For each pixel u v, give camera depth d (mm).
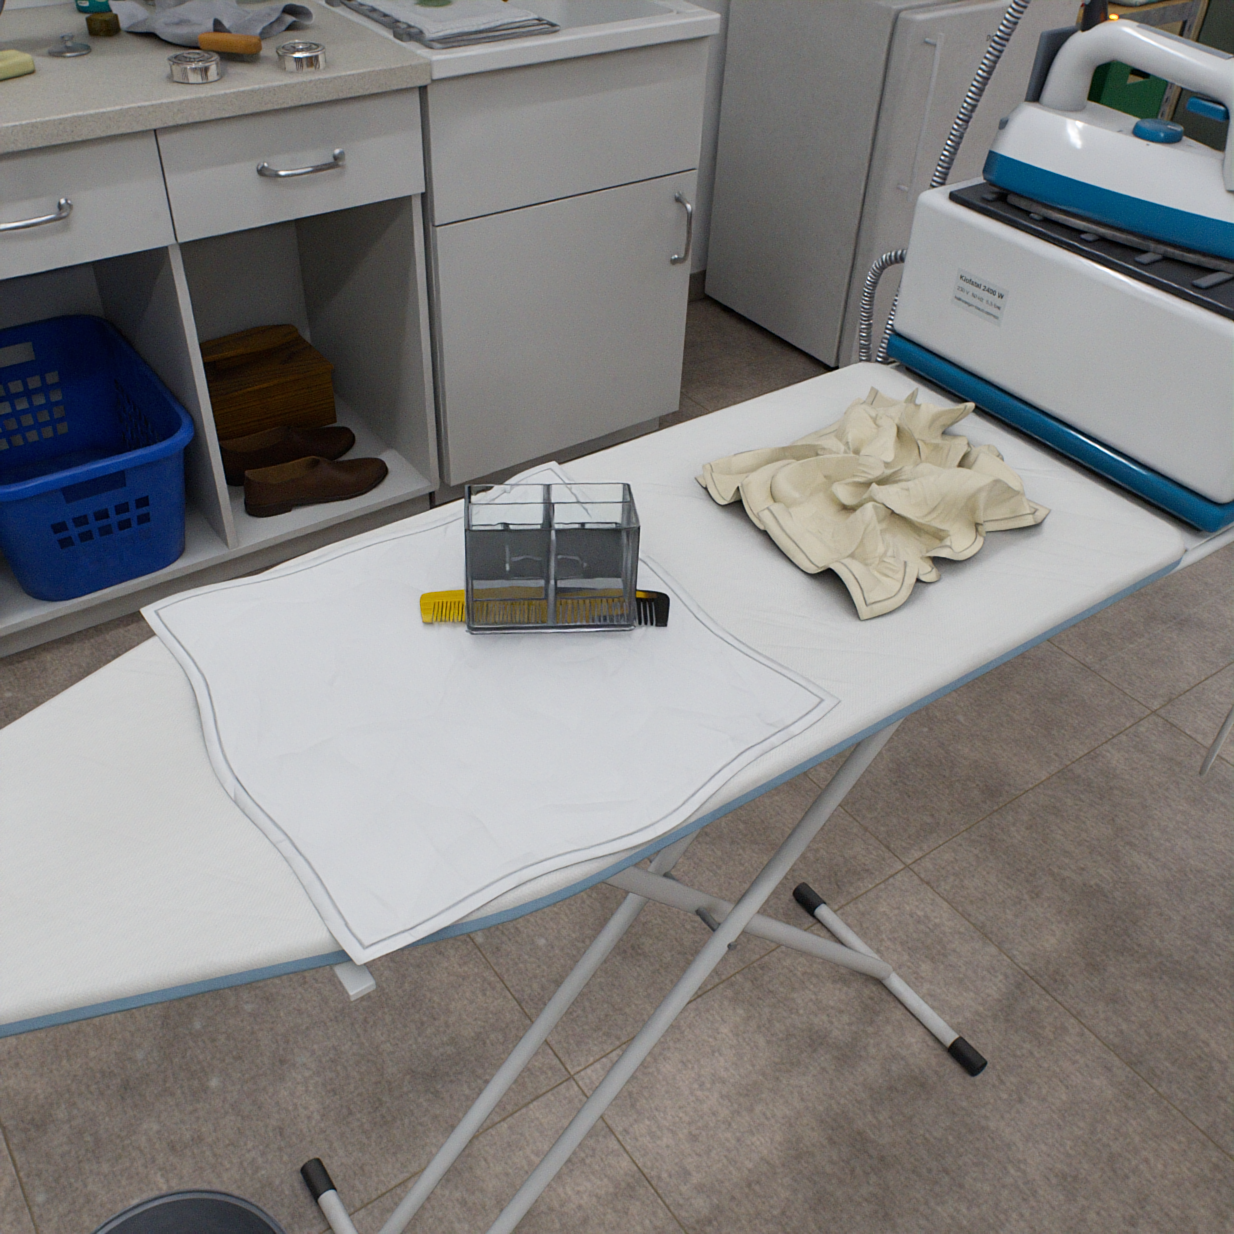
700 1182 1461
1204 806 1960
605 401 2581
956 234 1104
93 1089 1528
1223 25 4351
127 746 772
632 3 2304
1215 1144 1520
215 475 2141
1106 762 2030
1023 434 1144
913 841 1884
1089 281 1009
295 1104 1521
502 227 2196
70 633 2198
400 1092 1538
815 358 3124
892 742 2051
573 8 2454
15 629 2074
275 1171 1455
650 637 870
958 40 2558
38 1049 1568
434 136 2022
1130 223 998
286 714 798
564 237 2288
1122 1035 1633
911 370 1232
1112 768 2020
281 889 690
